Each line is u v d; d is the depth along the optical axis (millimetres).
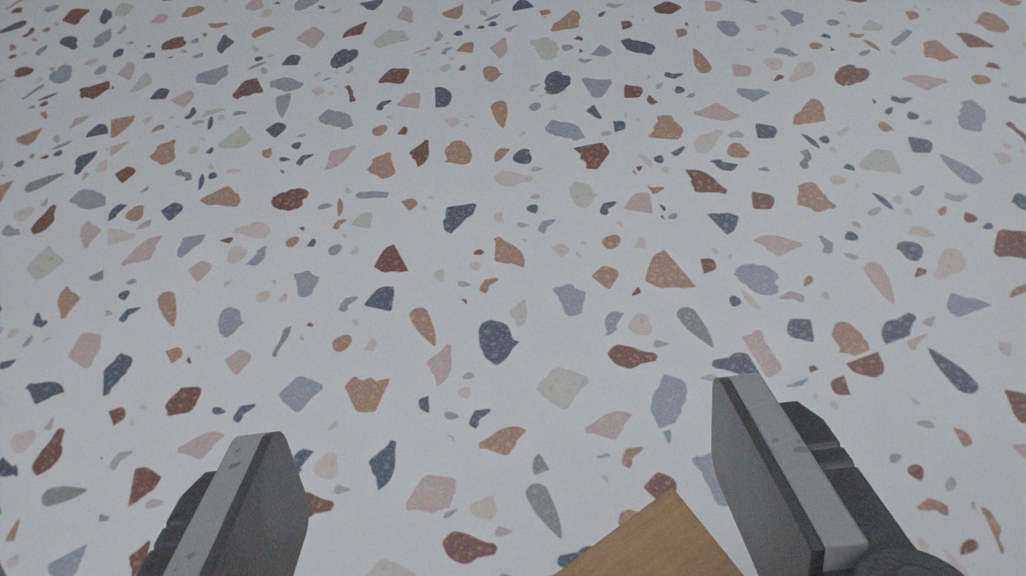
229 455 104
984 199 367
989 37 438
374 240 394
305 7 537
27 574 305
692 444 307
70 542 311
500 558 288
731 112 423
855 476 90
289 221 410
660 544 281
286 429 332
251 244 402
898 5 465
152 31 540
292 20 529
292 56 502
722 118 421
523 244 382
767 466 89
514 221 392
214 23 537
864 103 416
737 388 104
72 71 520
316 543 300
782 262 357
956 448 295
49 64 528
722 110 425
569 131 429
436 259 382
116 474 328
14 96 510
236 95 483
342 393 340
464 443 319
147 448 334
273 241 402
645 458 306
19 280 405
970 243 352
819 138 404
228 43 520
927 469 291
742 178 392
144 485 323
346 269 384
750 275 355
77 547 310
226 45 519
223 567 87
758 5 480
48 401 355
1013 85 412
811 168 391
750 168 396
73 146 470
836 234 364
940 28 447
